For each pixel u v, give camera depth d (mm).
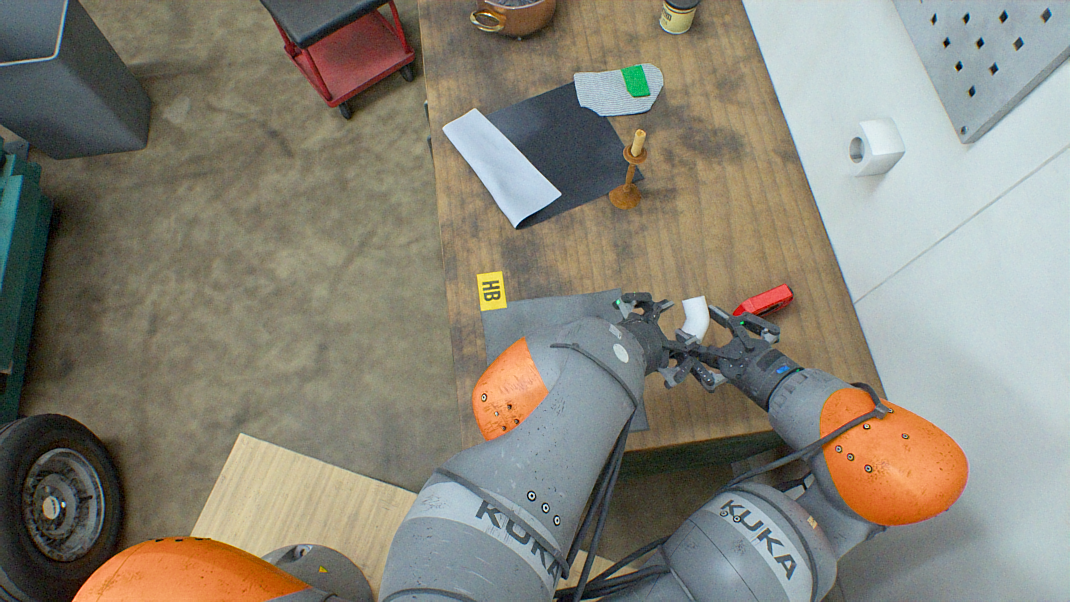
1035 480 726
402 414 1891
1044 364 691
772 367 778
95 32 2021
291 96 2354
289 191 2195
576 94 1224
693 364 811
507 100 1222
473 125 1197
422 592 396
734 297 1058
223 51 2442
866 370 1007
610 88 1218
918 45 793
